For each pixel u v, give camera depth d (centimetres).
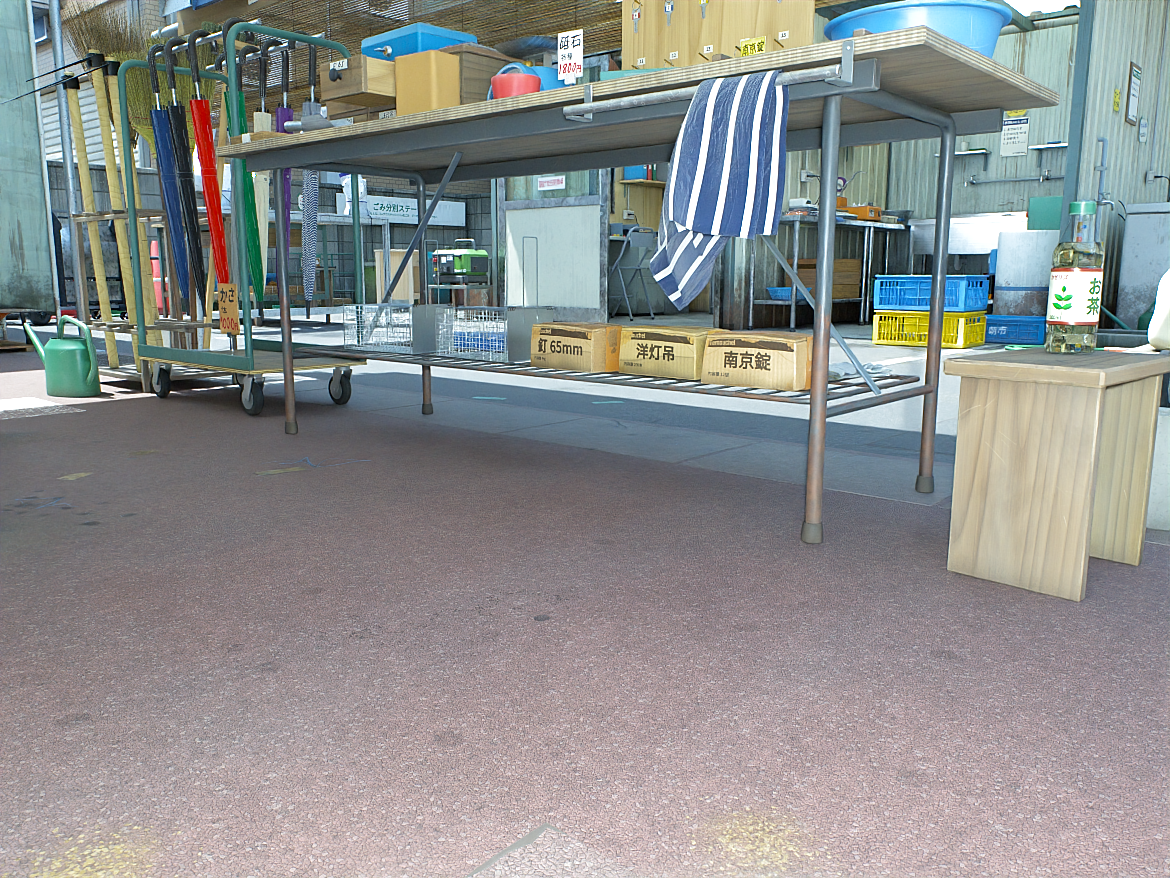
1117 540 134.8
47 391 314.8
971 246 735.1
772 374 153.8
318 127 209.6
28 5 457.6
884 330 550.6
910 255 769.5
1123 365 116.1
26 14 457.1
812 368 140.5
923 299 519.6
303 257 283.8
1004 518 124.4
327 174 1134.6
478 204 1209.2
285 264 233.6
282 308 235.1
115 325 332.9
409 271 941.6
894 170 826.3
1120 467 133.4
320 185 1058.3
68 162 469.1
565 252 751.3
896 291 557.4
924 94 151.4
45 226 474.0
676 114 147.2
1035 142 748.5
